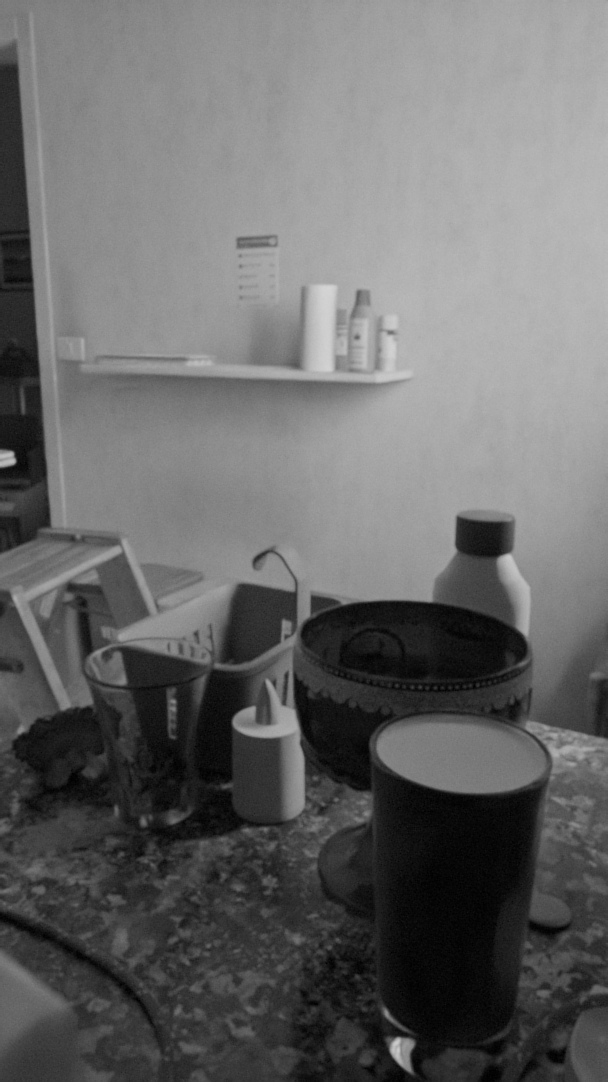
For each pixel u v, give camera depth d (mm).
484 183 2183
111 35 2633
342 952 410
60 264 2936
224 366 2492
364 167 2329
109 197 2772
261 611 710
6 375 5467
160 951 410
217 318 2670
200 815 525
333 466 2583
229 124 2502
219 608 702
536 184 2122
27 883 460
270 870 472
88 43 2681
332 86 2324
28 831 507
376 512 2545
